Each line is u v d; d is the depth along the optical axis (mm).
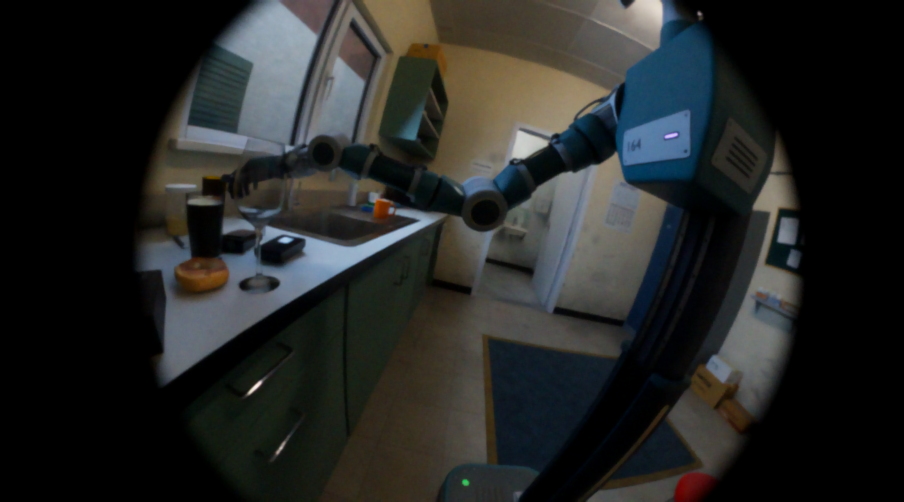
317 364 479
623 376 386
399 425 1006
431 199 442
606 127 387
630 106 290
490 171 2523
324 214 1030
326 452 550
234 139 580
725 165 173
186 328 168
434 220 1656
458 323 2155
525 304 3001
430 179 427
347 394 699
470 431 1071
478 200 440
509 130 2407
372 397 1125
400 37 1349
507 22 1620
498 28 1736
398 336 1445
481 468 681
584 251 2715
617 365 414
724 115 147
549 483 465
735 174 175
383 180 414
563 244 2859
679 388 291
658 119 228
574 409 1336
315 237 615
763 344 1194
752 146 152
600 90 2228
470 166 2516
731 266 252
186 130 384
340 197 1362
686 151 192
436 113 2169
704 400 1463
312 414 465
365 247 656
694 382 1652
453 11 1585
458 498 556
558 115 2339
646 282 2655
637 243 2666
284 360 301
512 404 1313
